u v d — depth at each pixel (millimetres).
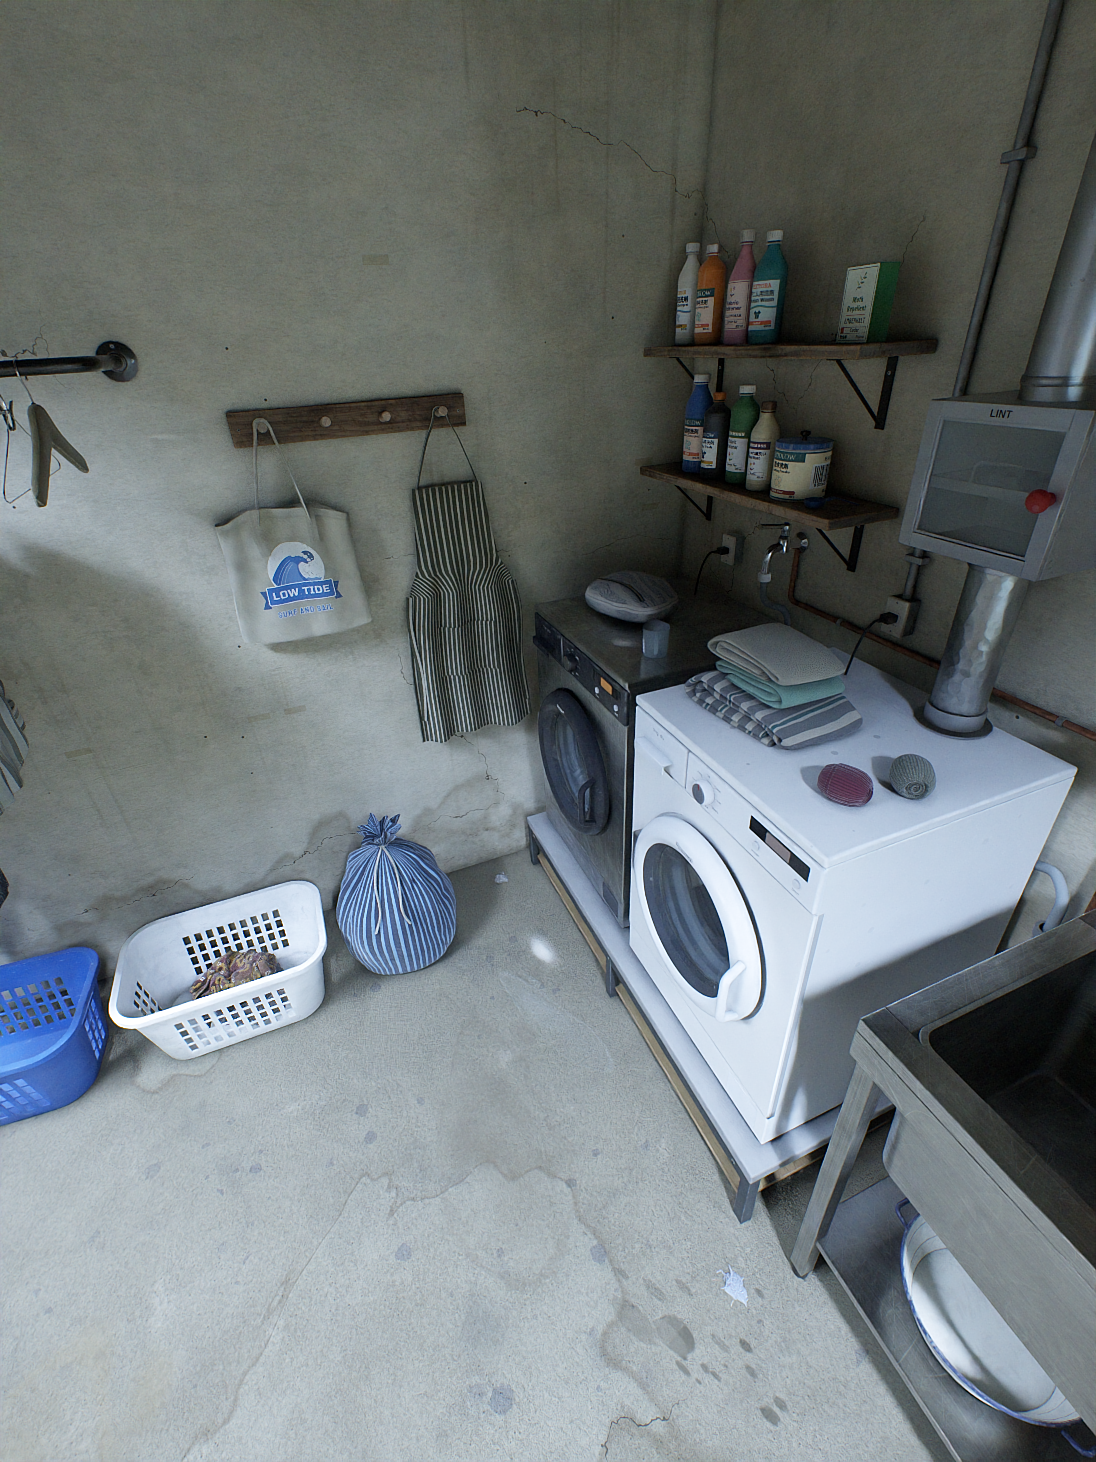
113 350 1456
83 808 1906
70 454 1336
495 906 2383
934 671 1450
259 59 1338
